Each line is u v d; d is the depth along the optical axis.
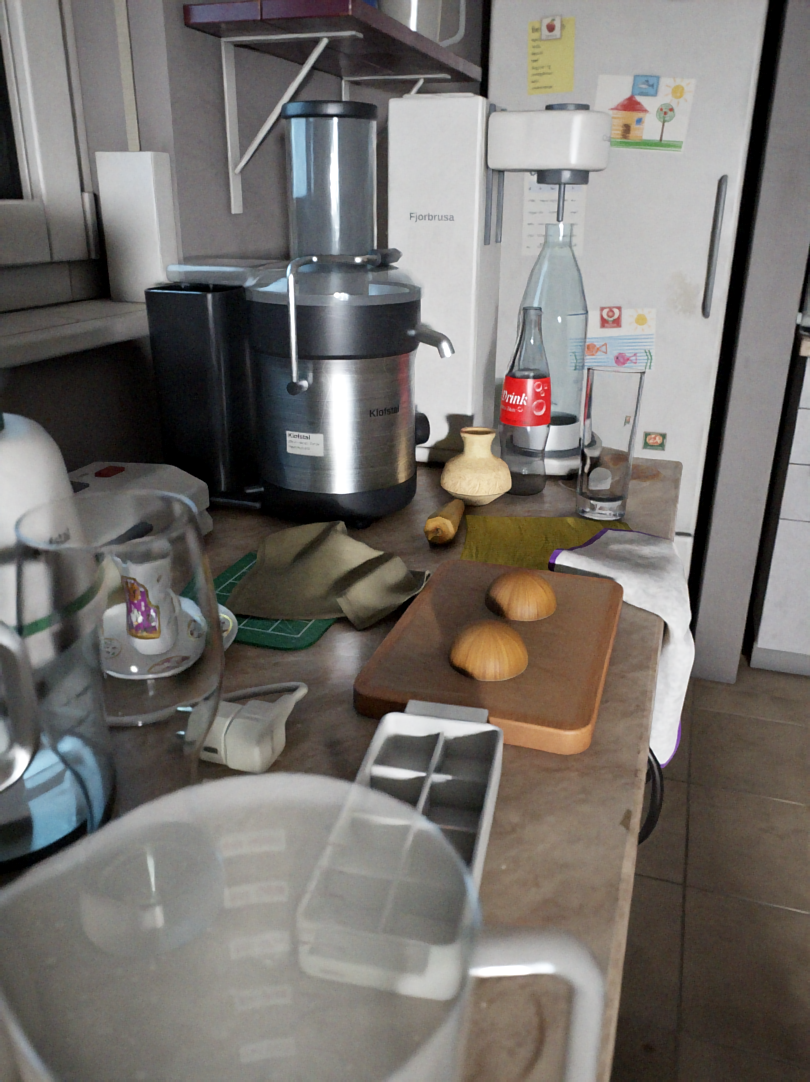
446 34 1.891
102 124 1.018
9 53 0.902
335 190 0.832
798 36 1.825
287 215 1.288
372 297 0.826
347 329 0.828
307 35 1.022
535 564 0.816
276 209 1.253
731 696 2.308
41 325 0.852
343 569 0.762
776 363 2.055
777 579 2.271
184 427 1.094
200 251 1.079
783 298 2.003
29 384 0.828
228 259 1.145
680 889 1.659
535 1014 0.368
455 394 1.068
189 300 1.069
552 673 0.597
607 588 0.725
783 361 2.049
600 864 0.452
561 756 0.539
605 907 0.425
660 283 2.051
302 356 0.840
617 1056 1.335
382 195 1.645
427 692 0.573
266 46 1.114
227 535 0.886
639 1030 1.377
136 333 0.927
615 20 1.897
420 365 1.069
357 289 0.876
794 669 2.412
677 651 0.726
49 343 0.805
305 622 0.700
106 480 0.824
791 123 1.882
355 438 0.874
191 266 1.064
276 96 1.213
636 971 1.482
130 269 1.027
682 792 1.932
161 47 0.965
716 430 2.731
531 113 0.949
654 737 0.807
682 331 2.073
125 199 0.998
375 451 0.887
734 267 2.580
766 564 2.357
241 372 1.215
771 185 1.933
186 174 1.031
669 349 2.096
